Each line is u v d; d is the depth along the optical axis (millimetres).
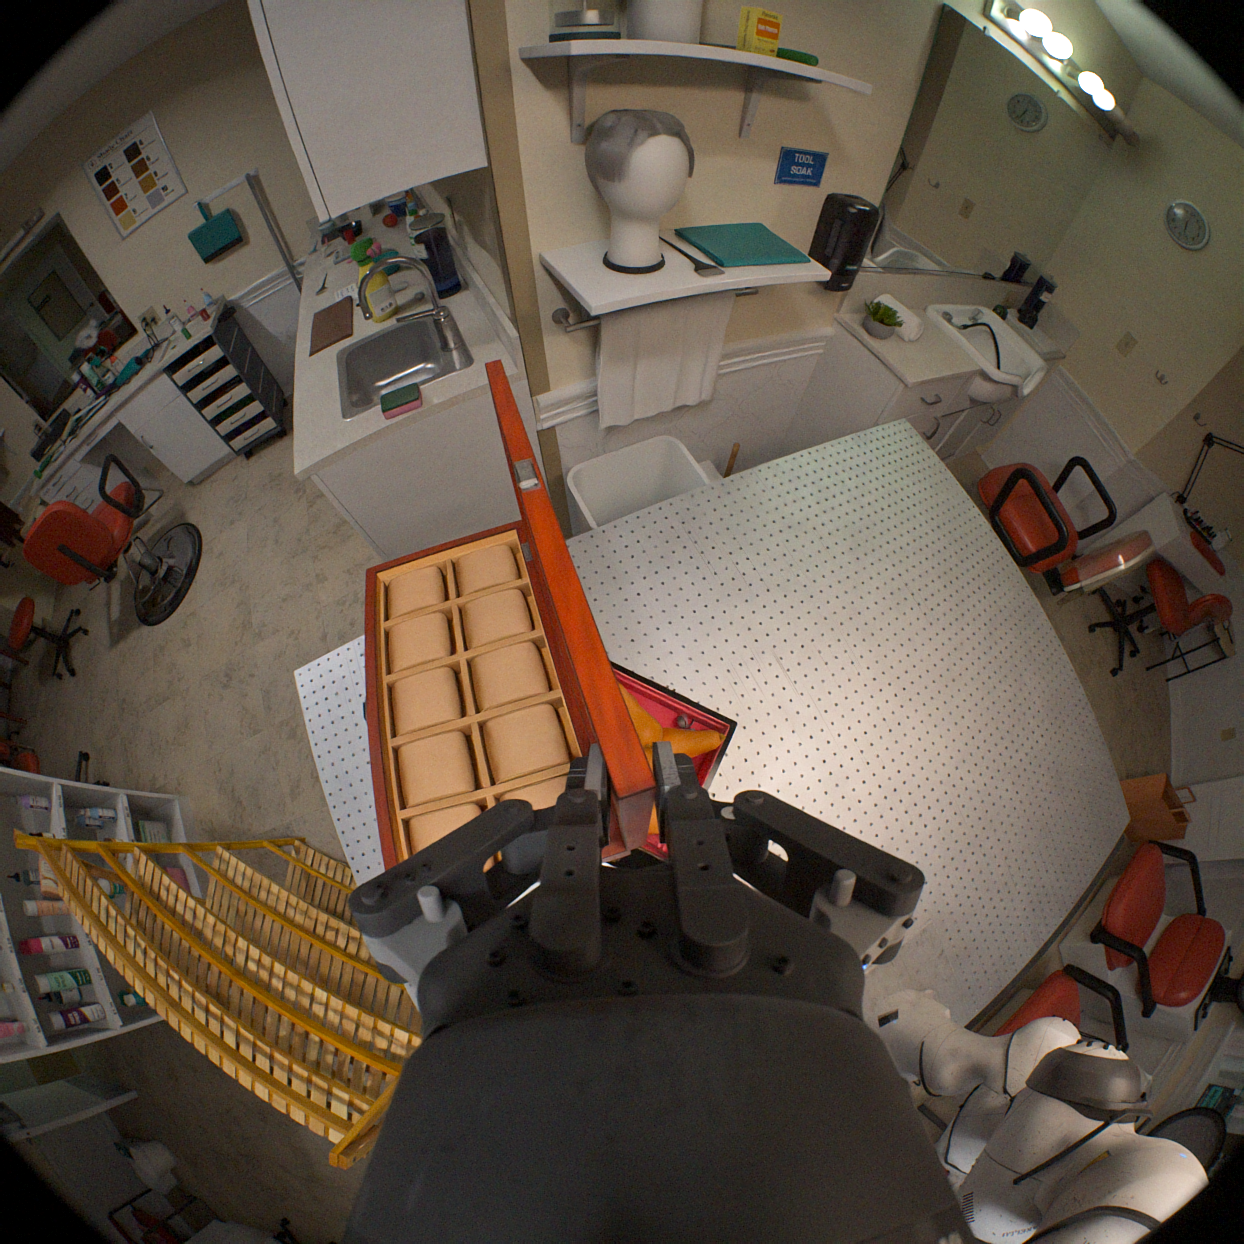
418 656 389
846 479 946
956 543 899
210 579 1756
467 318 1044
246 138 777
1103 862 617
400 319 849
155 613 1656
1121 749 1500
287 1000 544
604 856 287
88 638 1612
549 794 321
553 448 1243
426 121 379
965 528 916
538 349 916
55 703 1439
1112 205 595
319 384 967
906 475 962
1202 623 1032
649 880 91
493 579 435
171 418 1506
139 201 645
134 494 1369
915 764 727
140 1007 640
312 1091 327
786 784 719
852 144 593
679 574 850
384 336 1045
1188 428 860
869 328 1086
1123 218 590
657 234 609
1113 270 806
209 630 1661
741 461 1790
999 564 885
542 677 381
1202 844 869
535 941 64
